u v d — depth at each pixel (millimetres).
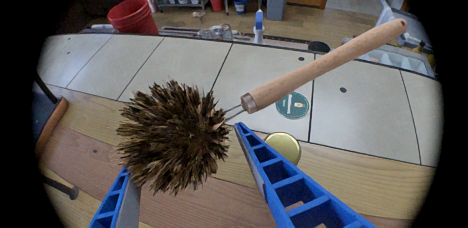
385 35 127
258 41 732
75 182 427
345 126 459
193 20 2736
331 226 60
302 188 67
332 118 474
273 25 2498
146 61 661
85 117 543
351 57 126
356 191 373
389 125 448
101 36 807
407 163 390
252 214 369
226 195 393
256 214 368
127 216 68
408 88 508
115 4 2793
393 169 387
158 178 82
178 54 666
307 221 58
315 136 451
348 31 2337
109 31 1268
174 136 82
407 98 490
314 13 2619
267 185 63
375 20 2471
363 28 2364
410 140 419
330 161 414
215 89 560
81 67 690
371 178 383
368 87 520
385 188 367
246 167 423
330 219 59
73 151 478
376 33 126
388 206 346
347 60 127
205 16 2771
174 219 373
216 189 401
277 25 2492
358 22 2449
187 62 637
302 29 2406
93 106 565
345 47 125
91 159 461
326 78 550
